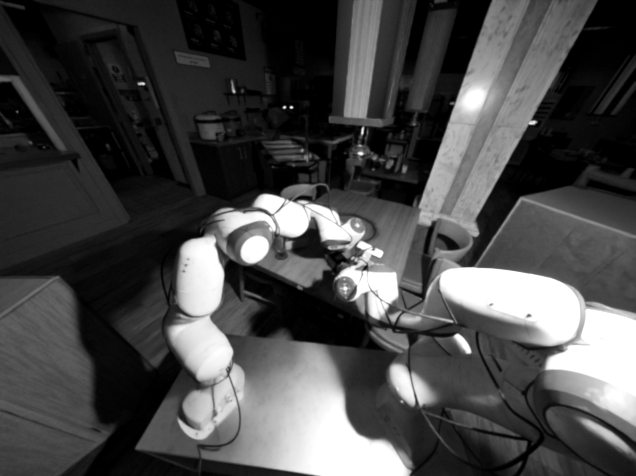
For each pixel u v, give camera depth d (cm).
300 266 104.8
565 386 21.9
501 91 120.7
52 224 213.2
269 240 48.0
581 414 20.3
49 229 213.3
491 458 100.7
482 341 150.3
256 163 354.6
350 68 82.3
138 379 111.7
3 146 300.6
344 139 362.4
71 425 79.8
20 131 310.1
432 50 196.9
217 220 48.5
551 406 22.5
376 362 82.9
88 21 279.8
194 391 64.8
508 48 110.3
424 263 152.1
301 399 72.0
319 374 78.7
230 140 299.3
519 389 31.9
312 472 58.0
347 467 59.0
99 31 279.1
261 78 384.9
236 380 69.8
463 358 41.8
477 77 120.4
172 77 265.6
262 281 139.6
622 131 484.0
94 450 98.7
